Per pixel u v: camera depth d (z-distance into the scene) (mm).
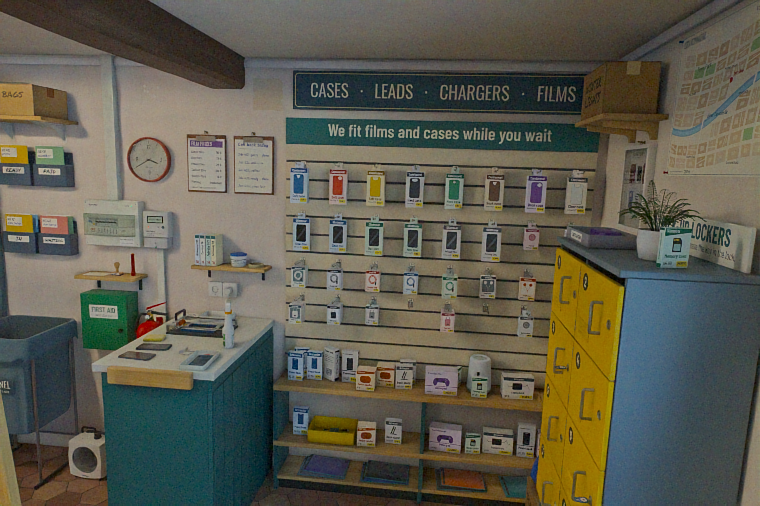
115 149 2873
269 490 2862
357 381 2730
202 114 2829
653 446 1387
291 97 2760
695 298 1318
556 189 2662
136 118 2874
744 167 1445
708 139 1644
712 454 1373
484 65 2603
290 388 2756
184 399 2184
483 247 2650
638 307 1337
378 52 2529
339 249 2789
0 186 3029
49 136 2948
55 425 3229
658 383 1361
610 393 1382
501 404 2636
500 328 2794
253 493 2764
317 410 3015
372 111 2723
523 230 2702
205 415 2184
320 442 2811
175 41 2040
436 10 1843
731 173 1506
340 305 2773
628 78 1972
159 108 2851
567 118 2618
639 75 1966
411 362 2813
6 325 3028
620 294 1340
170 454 2231
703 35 1712
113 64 2821
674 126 1887
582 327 1629
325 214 2810
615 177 2487
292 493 2838
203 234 2844
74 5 1480
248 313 2973
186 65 2164
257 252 2912
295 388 2753
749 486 1357
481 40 2237
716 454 1371
